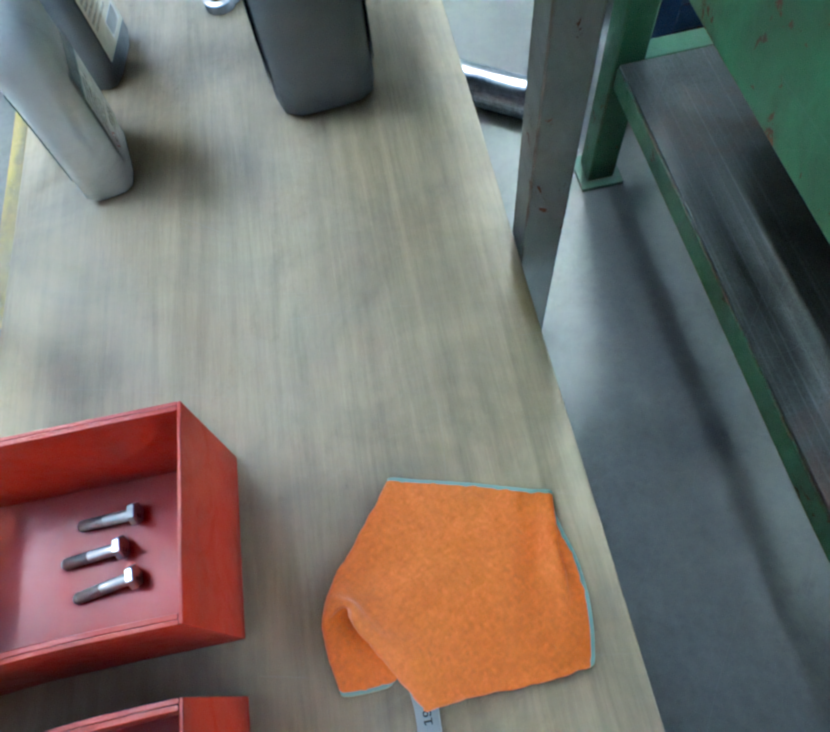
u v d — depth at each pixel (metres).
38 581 0.534
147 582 0.526
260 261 0.666
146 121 0.773
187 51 0.824
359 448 0.566
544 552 0.507
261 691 0.487
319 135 0.739
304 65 0.689
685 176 0.686
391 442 0.566
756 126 0.708
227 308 0.644
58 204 0.726
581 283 0.876
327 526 0.538
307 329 0.625
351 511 0.542
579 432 0.783
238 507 0.549
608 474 0.758
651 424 0.780
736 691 0.650
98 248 0.692
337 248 0.666
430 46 0.789
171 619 0.395
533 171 0.551
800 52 0.518
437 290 0.633
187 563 0.418
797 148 0.538
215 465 0.510
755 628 0.673
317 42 0.670
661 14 0.832
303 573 0.523
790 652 0.661
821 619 0.672
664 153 0.702
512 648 0.480
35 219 0.718
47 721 0.491
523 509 0.528
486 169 0.695
